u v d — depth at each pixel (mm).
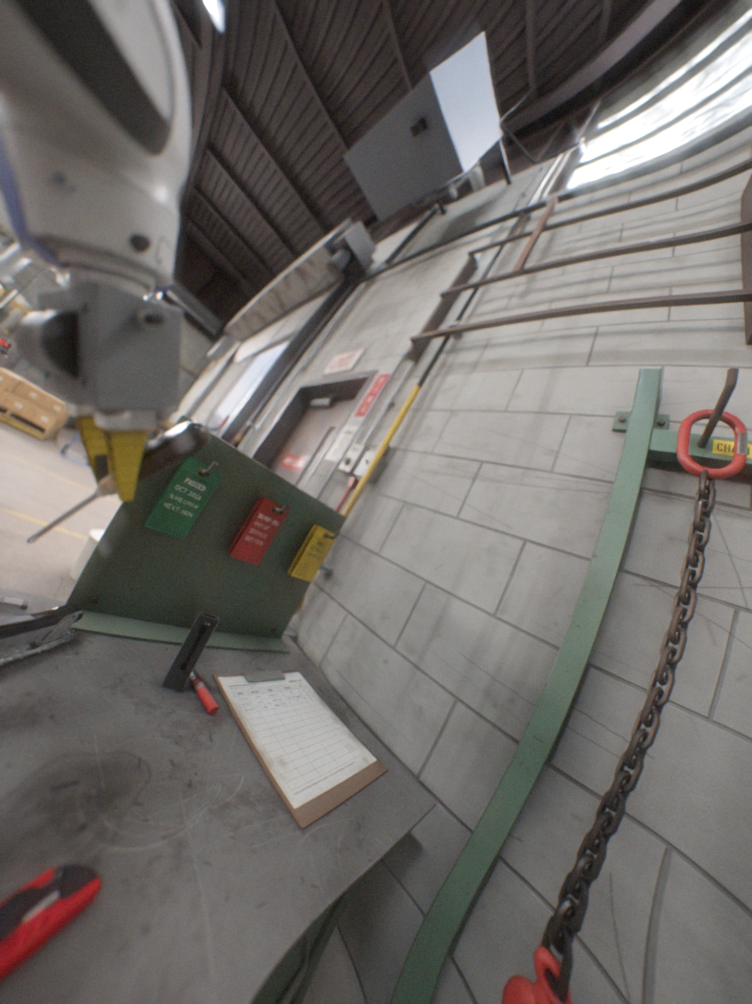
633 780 274
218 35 2938
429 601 699
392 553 835
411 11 2354
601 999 268
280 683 550
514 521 675
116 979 134
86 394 150
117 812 195
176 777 258
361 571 868
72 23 79
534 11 2084
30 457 2785
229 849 216
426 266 1882
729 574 398
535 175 1723
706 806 291
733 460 369
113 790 208
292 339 2462
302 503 700
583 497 608
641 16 1758
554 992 228
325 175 4445
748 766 287
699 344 592
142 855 178
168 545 493
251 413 2360
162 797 229
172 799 233
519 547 639
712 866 268
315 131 3737
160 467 220
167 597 509
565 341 847
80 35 81
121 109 98
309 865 236
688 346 607
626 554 510
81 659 321
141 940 145
